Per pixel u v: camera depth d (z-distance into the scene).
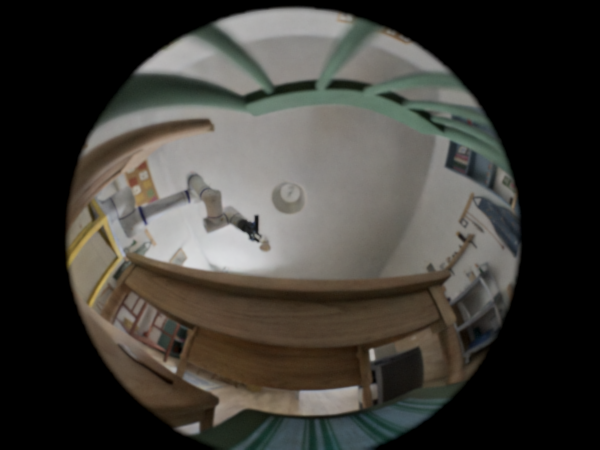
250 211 2.026
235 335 0.185
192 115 1.071
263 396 0.891
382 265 2.648
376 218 1.929
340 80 0.094
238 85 0.898
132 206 0.469
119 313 0.602
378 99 0.107
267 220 2.114
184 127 0.115
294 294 0.235
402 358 0.549
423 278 0.213
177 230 2.009
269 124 1.247
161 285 0.246
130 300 0.871
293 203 1.682
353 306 0.228
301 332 0.194
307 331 0.196
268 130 1.294
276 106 0.154
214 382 0.924
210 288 0.262
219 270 3.205
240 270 3.086
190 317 0.198
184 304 0.218
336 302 0.238
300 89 0.109
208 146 1.390
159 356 0.790
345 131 1.231
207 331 0.585
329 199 1.814
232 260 2.861
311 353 0.526
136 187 1.031
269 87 0.093
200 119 0.140
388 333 0.170
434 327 0.161
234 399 0.620
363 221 1.988
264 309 0.230
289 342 0.180
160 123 0.076
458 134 0.064
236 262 2.893
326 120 1.178
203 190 0.630
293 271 2.925
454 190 0.898
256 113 0.168
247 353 0.557
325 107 1.078
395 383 0.402
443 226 1.161
